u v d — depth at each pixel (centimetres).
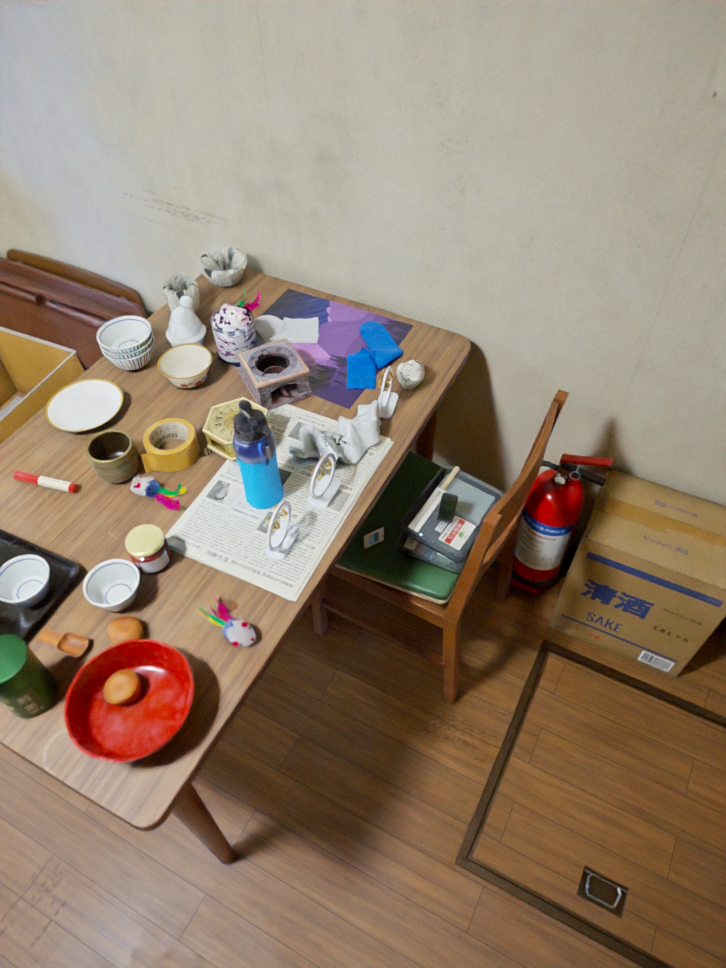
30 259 230.6
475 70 124.1
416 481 170.8
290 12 132.6
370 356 155.2
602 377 157.6
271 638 113.8
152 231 195.4
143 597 119.0
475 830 160.0
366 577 156.8
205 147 165.5
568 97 119.9
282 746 173.1
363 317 169.2
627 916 148.5
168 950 145.4
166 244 196.5
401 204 150.9
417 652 169.8
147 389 153.4
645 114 116.0
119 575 119.3
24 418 156.4
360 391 152.0
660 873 153.8
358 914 149.4
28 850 158.1
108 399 150.1
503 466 194.5
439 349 161.2
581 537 196.9
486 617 195.9
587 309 147.3
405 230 155.1
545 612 196.7
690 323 138.4
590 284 142.9
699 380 146.3
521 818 161.6
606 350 152.1
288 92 144.8
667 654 177.2
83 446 142.3
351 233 162.9
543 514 174.0
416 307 169.2
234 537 126.8
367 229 159.9
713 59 106.2
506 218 141.5
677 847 157.1
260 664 110.8
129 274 214.4
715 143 114.1
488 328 163.3
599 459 162.6
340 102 140.9
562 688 182.1
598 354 153.8
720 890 151.4
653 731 174.4
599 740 173.1
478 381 176.6
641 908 149.4
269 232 174.8
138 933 147.4
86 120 177.6
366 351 160.3
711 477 162.6
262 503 129.4
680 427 157.0
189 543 126.0
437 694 181.4
